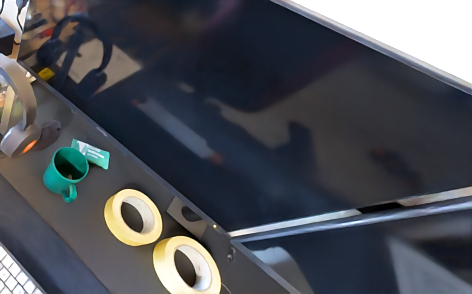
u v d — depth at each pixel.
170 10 0.305
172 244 0.504
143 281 0.490
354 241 0.290
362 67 0.220
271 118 0.287
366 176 0.254
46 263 0.479
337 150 0.260
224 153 0.347
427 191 0.229
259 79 0.277
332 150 0.263
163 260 0.488
